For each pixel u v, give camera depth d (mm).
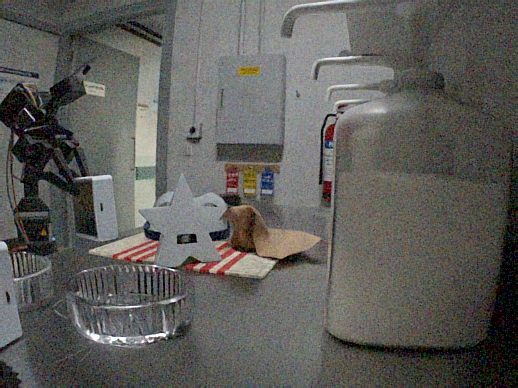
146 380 235
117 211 3301
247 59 1955
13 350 235
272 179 2055
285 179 2081
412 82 318
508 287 294
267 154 2092
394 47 881
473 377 227
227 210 627
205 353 285
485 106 437
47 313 320
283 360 278
